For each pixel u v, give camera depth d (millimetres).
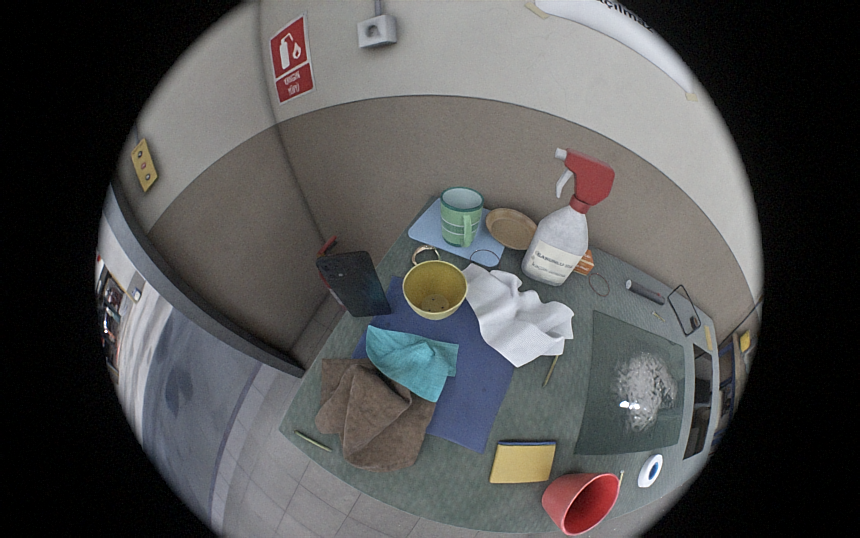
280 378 967
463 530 462
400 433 244
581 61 156
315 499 531
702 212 163
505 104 322
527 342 297
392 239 866
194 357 913
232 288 630
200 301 430
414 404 268
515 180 462
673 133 123
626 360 278
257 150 531
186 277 390
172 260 313
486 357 318
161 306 1172
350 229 935
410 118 430
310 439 226
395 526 484
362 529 445
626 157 260
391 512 546
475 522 146
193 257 411
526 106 305
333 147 583
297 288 1043
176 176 233
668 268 349
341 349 329
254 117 430
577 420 233
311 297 1178
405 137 482
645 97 120
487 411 265
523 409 262
